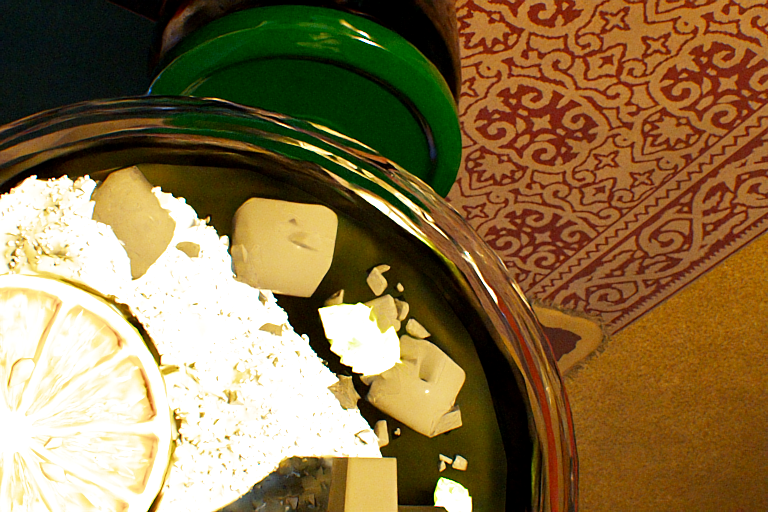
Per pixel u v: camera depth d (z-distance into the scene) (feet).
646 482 7.229
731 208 4.588
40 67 2.102
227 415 0.340
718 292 5.192
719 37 3.742
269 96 0.745
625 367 5.837
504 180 4.439
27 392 0.314
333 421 0.353
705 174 4.394
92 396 0.323
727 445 6.724
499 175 4.412
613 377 5.935
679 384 6.009
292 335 0.353
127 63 2.109
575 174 4.402
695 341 5.597
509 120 4.128
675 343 5.615
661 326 5.467
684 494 7.425
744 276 5.072
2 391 0.311
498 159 4.326
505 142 4.237
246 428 0.338
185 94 0.741
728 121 4.116
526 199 4.547
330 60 0.711
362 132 0.777
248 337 0.348
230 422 0.340
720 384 6.012
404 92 0.734
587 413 6.318
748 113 4.075
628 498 7.477
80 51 2.070
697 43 3.769
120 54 2.085
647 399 6.166
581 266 4.972
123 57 2.093
